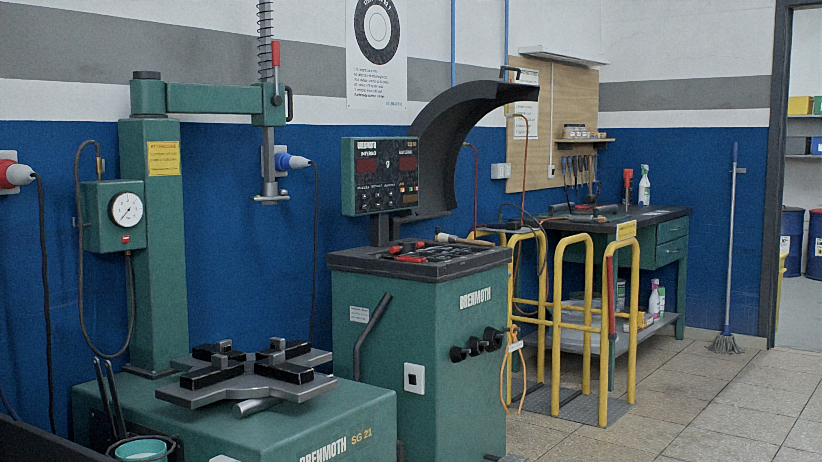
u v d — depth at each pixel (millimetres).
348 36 3137
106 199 2131
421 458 2686
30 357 2152
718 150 4859
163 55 2433
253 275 2810
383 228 2980
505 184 4298
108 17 2271
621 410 3757
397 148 2983
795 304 6098
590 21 5077
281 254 2919
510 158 4290
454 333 2681
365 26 3220
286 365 2056
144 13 2367
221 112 2406
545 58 4586
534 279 4677
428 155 3491
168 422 1955
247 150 2744
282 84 2538
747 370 4401
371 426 2083
